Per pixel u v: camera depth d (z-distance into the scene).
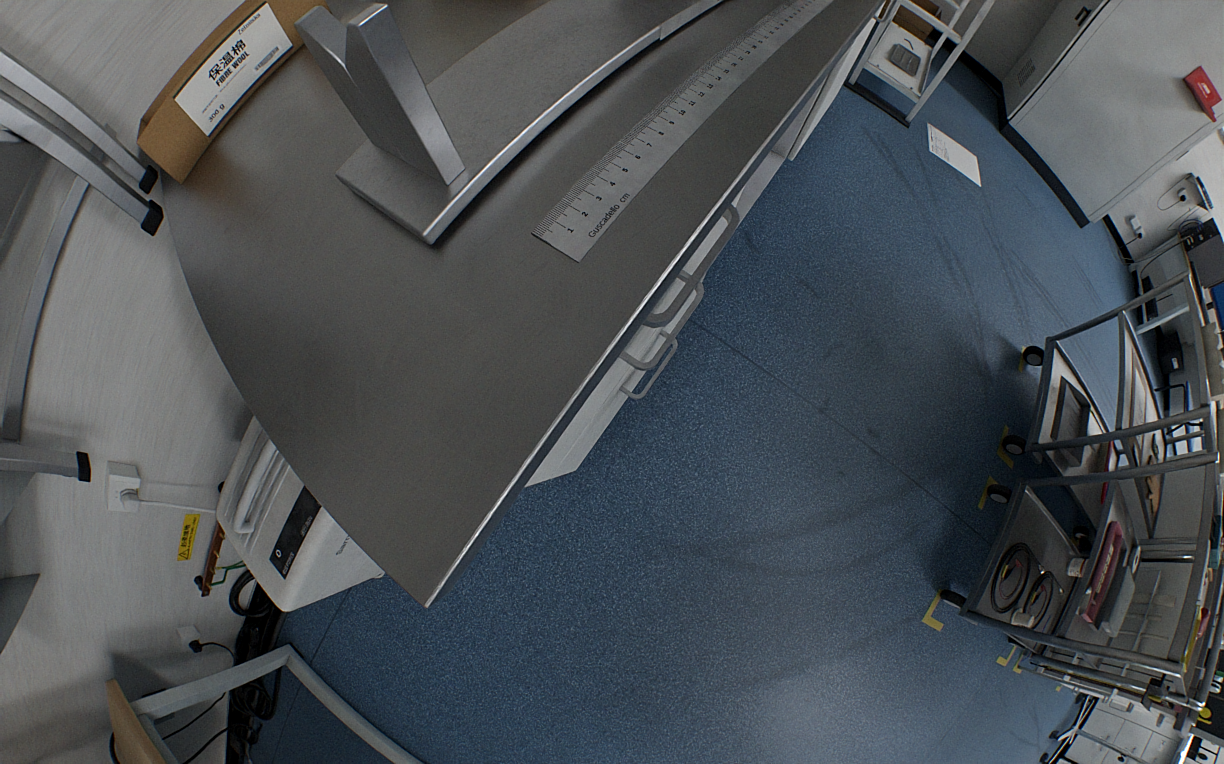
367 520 0.134
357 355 0.148
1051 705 0.605
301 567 0.376
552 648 0.817
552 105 0.161
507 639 0.819
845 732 0.745
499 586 0.849
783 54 0.194
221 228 0.165
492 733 0.750
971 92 1.337
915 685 0.770
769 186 1.095
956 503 0.896
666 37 0.193
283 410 0.142
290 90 0.193
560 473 0.597
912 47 1.166
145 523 0.309
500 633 0.821
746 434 0.937
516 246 0.159
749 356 0.979
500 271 0.156
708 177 0.168
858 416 0.950
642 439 0.932
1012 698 0.690
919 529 0.883
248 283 0.156
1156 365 1.041
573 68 0.167
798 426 0.943
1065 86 0.671
